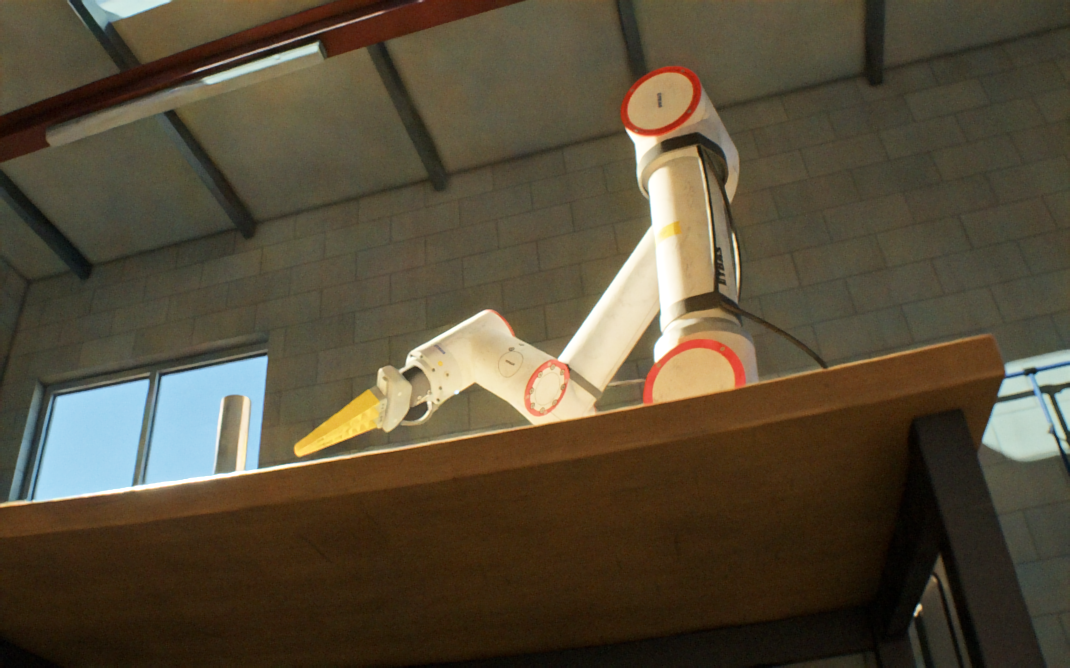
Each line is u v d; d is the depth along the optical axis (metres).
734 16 4.385
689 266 1.089
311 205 5.552
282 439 4.696
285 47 4.254
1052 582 2.997
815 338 3.924
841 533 0.841
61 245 5.776
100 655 1.213
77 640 1.159
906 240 4.006
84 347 5.632
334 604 0.998
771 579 0.938
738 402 0.684
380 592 0.963
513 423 4.265
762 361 3.964
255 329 5.192
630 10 4.271
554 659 1.129
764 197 4.437
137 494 0.847
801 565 0.906
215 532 0.844
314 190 5.450
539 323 4.523
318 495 0.777
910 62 4.540
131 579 0.957
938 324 3.727
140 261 5.891
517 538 0.840
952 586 0.605
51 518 0.868
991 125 4.152
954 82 4.371
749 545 0.859
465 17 4.098
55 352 5.707
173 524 0.833
